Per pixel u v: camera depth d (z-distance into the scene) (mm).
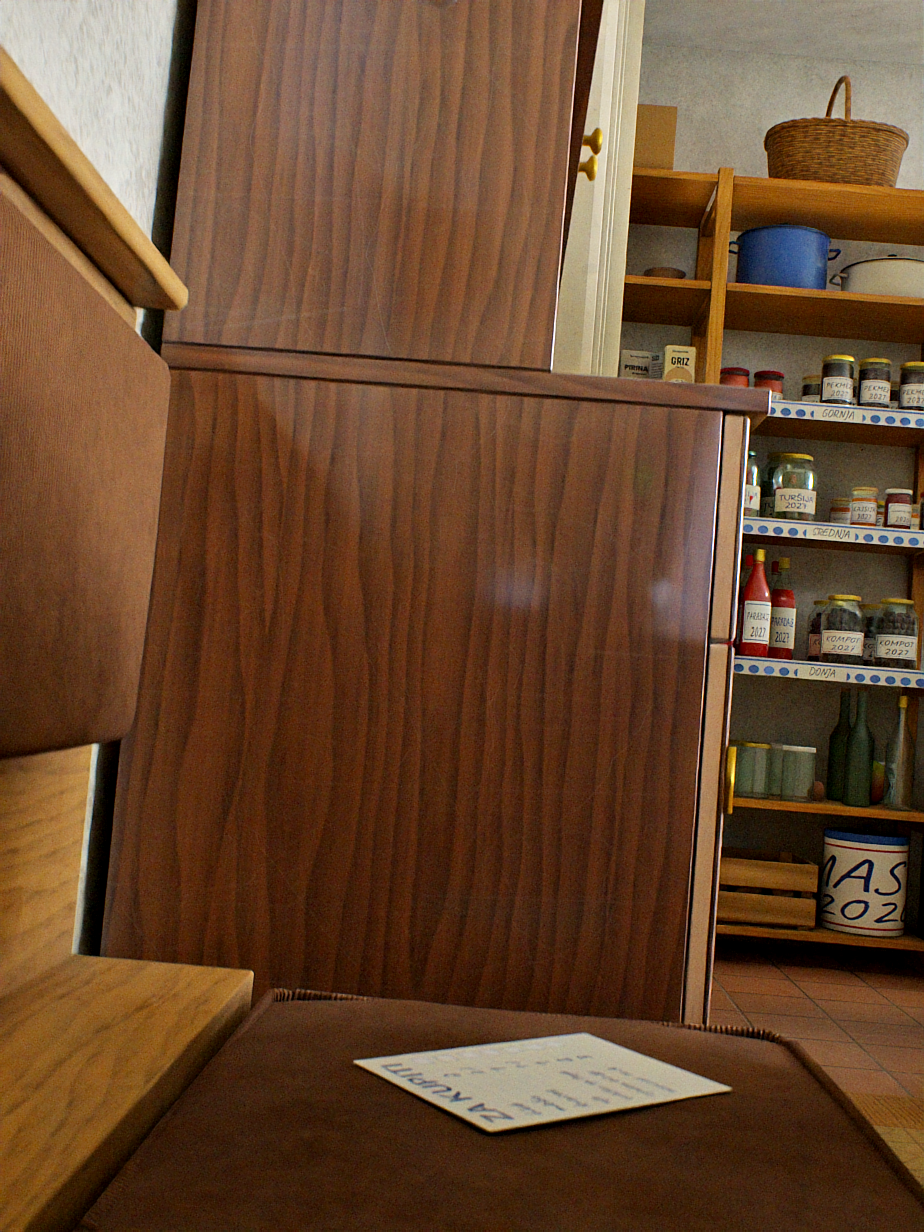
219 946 868
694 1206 479
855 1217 491
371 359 896
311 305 898
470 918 866
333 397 893
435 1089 585
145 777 877
